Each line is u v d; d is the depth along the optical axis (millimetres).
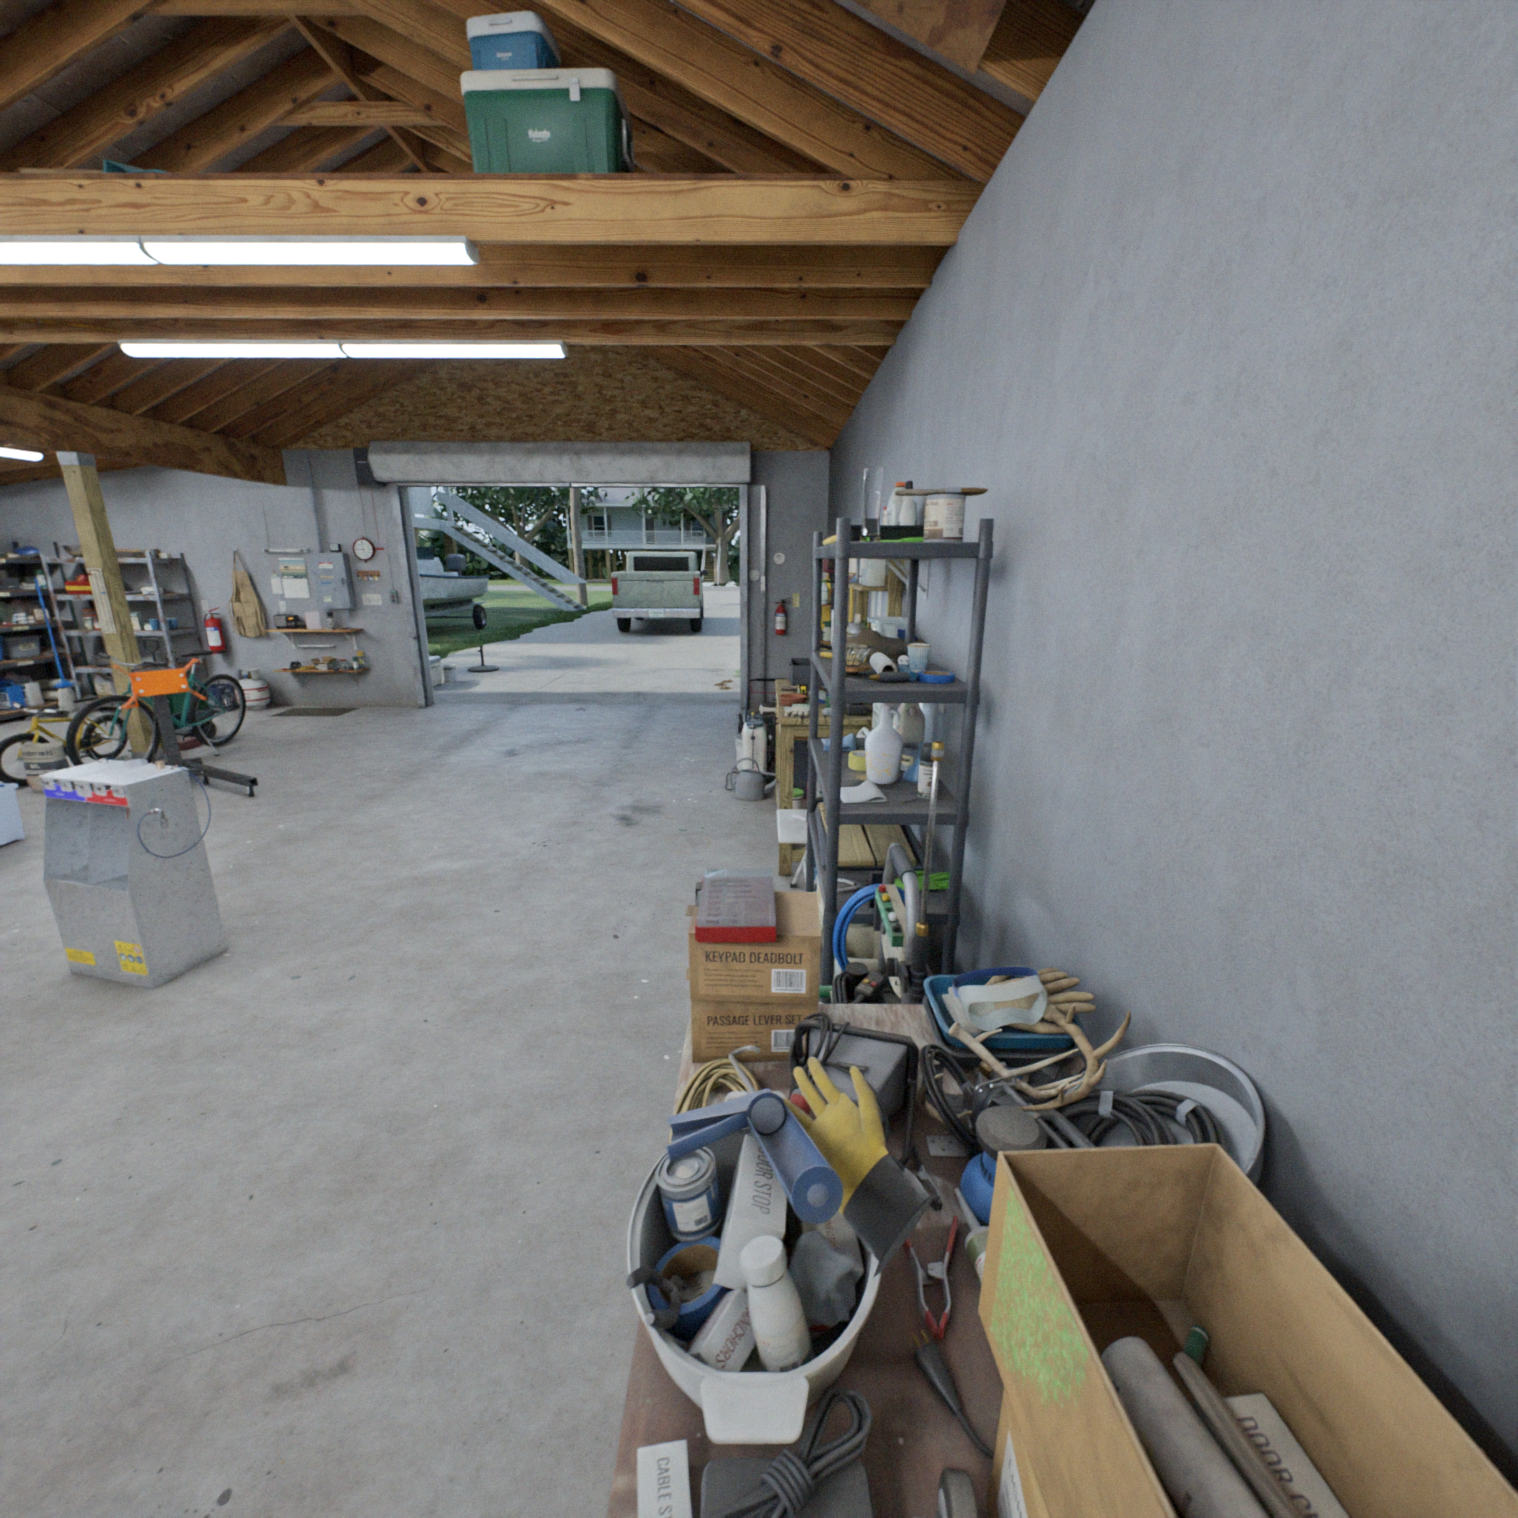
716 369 6317
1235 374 1024
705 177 2460
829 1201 711
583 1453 1341
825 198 2475
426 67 3403
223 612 7928
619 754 6193
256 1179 1932
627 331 3674
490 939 3161
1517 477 640
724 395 7267
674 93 2760
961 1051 1343
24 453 6333
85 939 2809
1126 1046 1321
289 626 7866
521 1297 1625
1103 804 1415
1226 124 1047
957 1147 1125
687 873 3838
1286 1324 541
